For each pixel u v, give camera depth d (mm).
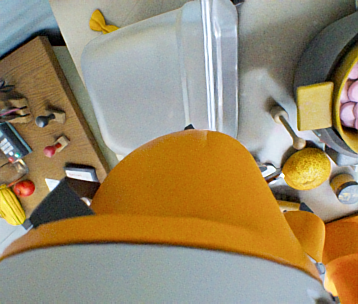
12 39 407
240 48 246
